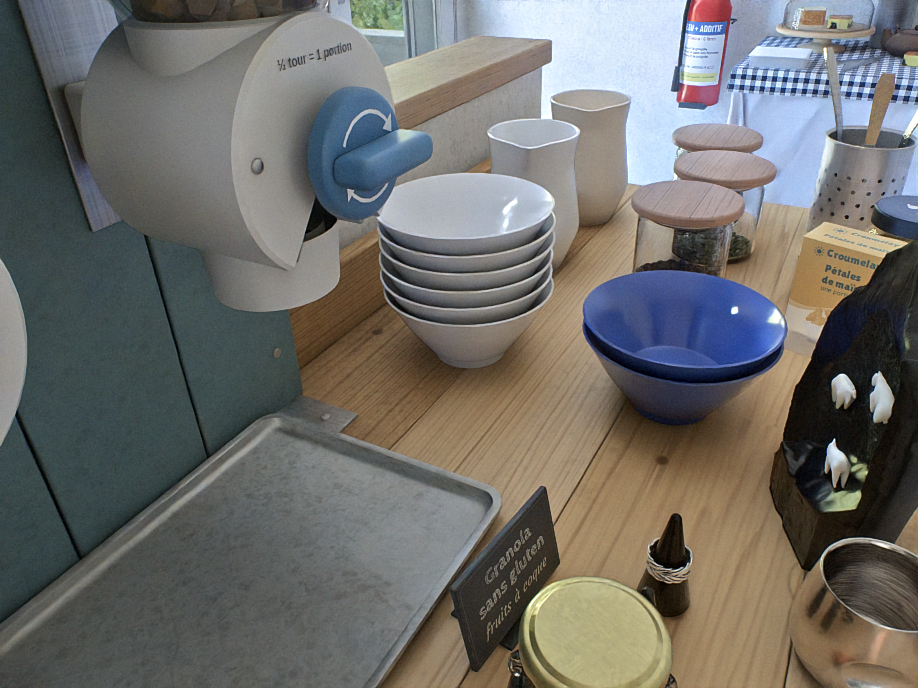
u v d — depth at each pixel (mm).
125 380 424
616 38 2962
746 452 501
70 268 377
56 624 393
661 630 265
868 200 743
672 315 569
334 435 509
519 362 607
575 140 684
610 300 556
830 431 437
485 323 547
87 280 387
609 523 449
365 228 700
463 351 570
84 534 423
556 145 668
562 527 447
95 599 407
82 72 355
